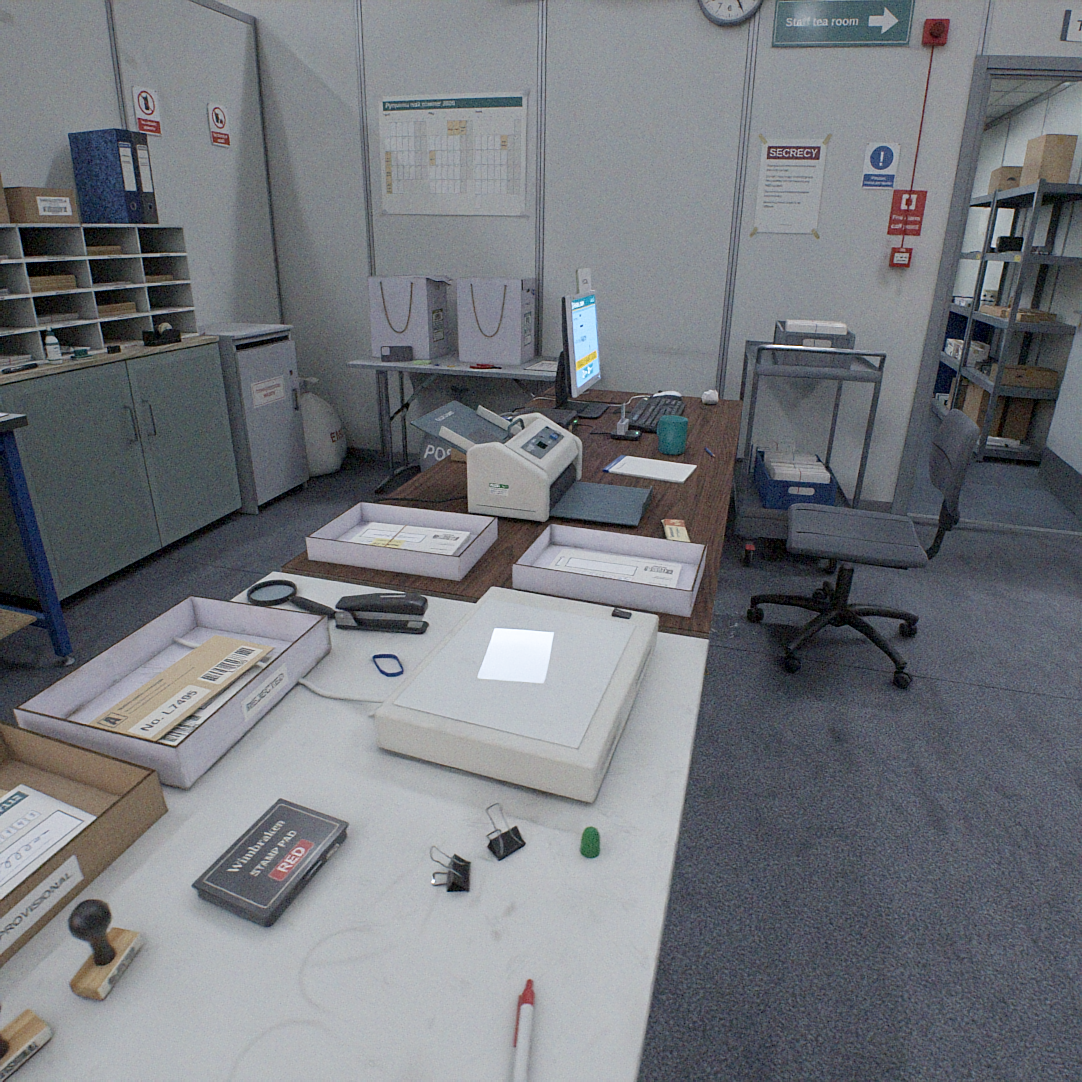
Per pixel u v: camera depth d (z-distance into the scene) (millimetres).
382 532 1379
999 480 4364
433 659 885
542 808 733
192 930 587
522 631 953
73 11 2692
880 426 3596
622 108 3385
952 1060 1178
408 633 1058
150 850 665
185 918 597
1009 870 1569
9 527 2471
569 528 1347
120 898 612
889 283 3343
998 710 2142
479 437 1589
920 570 3096
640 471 1804
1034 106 5434
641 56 3277
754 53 3140
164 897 616
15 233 2316
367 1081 480
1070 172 4358
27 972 540
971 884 1535
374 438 4464
